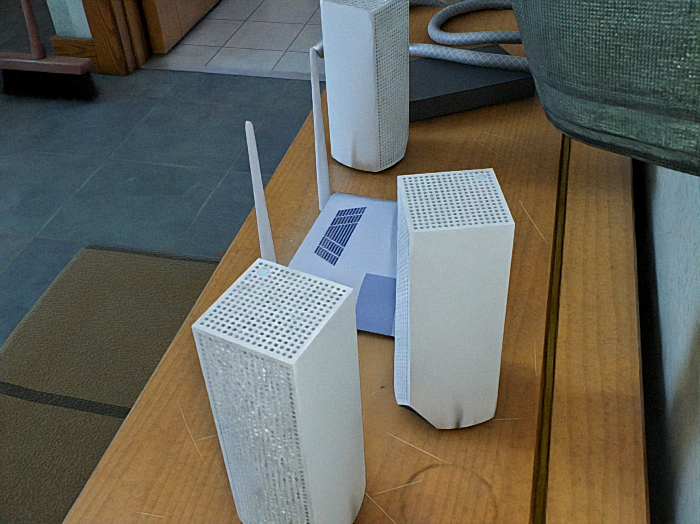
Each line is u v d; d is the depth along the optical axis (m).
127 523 0.528
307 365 0.398
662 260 0.692
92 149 1.847
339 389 0.439
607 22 0.289
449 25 1.166
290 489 0.455
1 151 1.859
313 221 0.791
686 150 0.287
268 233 0.647
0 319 1.388
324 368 0.416
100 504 0.541
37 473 1.110
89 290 1.413
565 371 0.616
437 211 0.479
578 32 0.300
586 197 0.800
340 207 0.748
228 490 0.545
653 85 0.286
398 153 0.860
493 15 1.187
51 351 1.296
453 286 0.489
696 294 0.541
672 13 0.269
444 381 0.541
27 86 2.132
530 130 0.912
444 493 0.534
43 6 2.607
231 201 1.646
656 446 0.616
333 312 0.411
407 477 0.546
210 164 1.768
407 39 0.805
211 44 2.298
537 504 0.523
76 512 0.537
